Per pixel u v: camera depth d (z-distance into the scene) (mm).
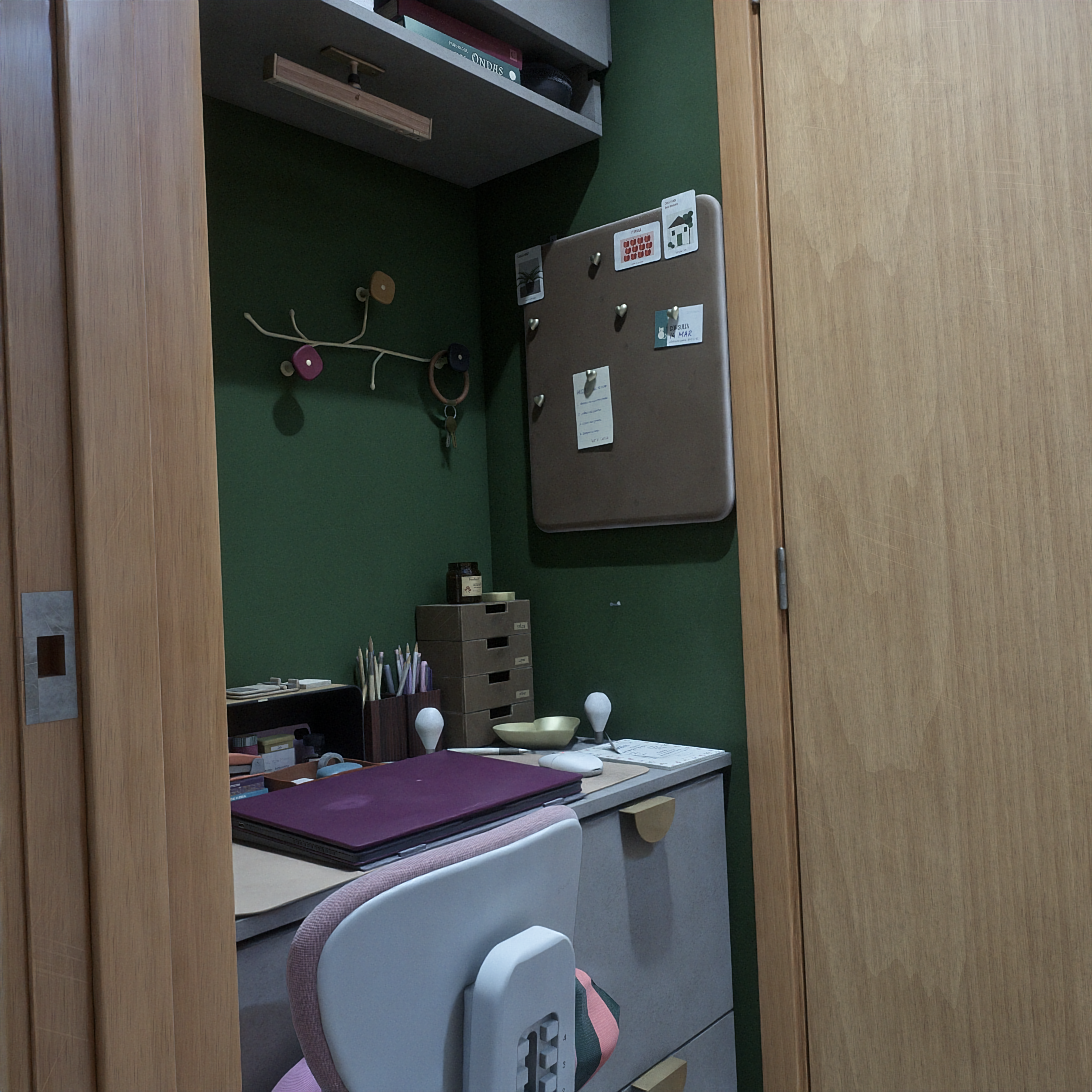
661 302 1537
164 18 766
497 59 1448
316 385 1539
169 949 722
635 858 1310
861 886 1373
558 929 996
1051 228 1201
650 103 1572
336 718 1470
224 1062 768
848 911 1386
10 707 664
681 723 1557
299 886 944
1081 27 1176
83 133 698
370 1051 810
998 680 1251
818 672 1408
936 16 1284
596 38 1571
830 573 1394
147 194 749
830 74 1379
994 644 1253
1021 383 1226
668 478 1535
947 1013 1300
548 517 1695
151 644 721
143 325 726
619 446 1595
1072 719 1197
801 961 1432
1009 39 1228
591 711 1598
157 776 720
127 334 716
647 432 1559
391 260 1665
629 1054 1283
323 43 1288
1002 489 1243
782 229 1431
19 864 664
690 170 1527
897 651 1334
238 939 863
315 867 1002
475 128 1560
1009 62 1228
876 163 1339
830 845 1402
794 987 1426
